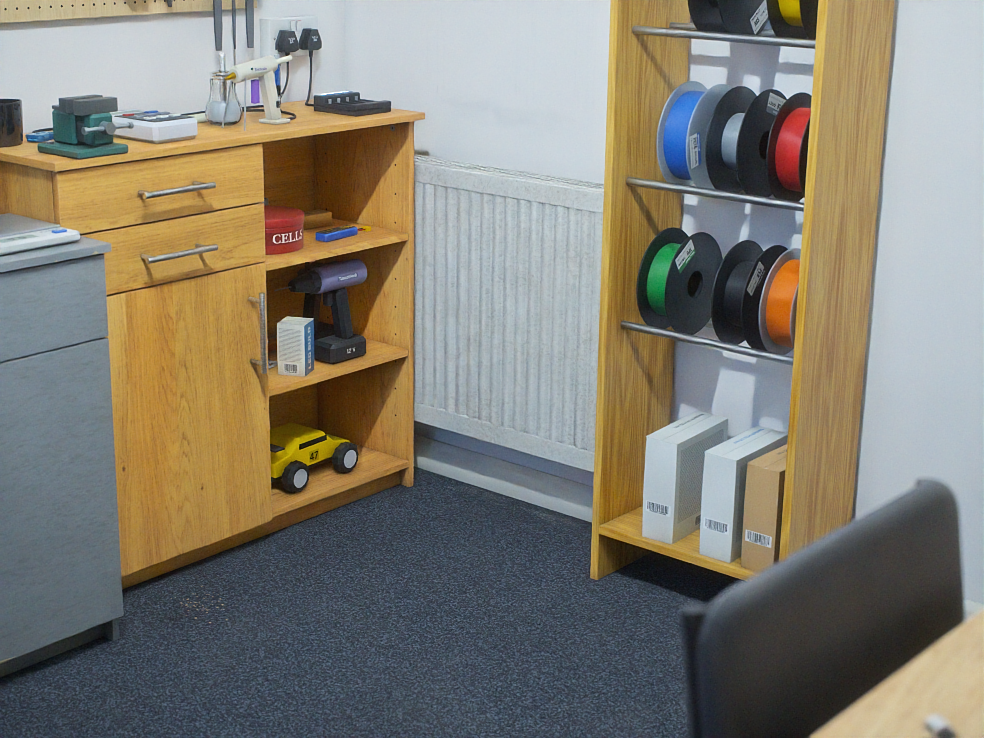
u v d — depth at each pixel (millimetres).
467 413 3607
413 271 3599
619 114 2997
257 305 3235
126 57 3285
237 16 3485
